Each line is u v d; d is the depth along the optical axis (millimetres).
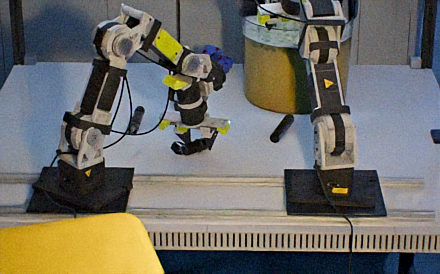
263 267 3697
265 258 3751
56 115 2789
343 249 2269
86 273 1189
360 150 2601
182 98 2470
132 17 2340
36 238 1254
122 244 1243
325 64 2348
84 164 2300
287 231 2256
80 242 1247
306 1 2333
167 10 3422
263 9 2344
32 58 3102
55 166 2523
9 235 1260
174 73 2490
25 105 2848
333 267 3698
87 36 3472
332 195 2317
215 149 2606
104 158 2348
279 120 2761
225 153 2586
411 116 2784
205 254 3775
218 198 2381
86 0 3424
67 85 2974
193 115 2496
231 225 2278
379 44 3429
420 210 2288
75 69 3082
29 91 2935
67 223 1287
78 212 2276
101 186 2355
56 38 3480
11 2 3035
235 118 2772
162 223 2287
